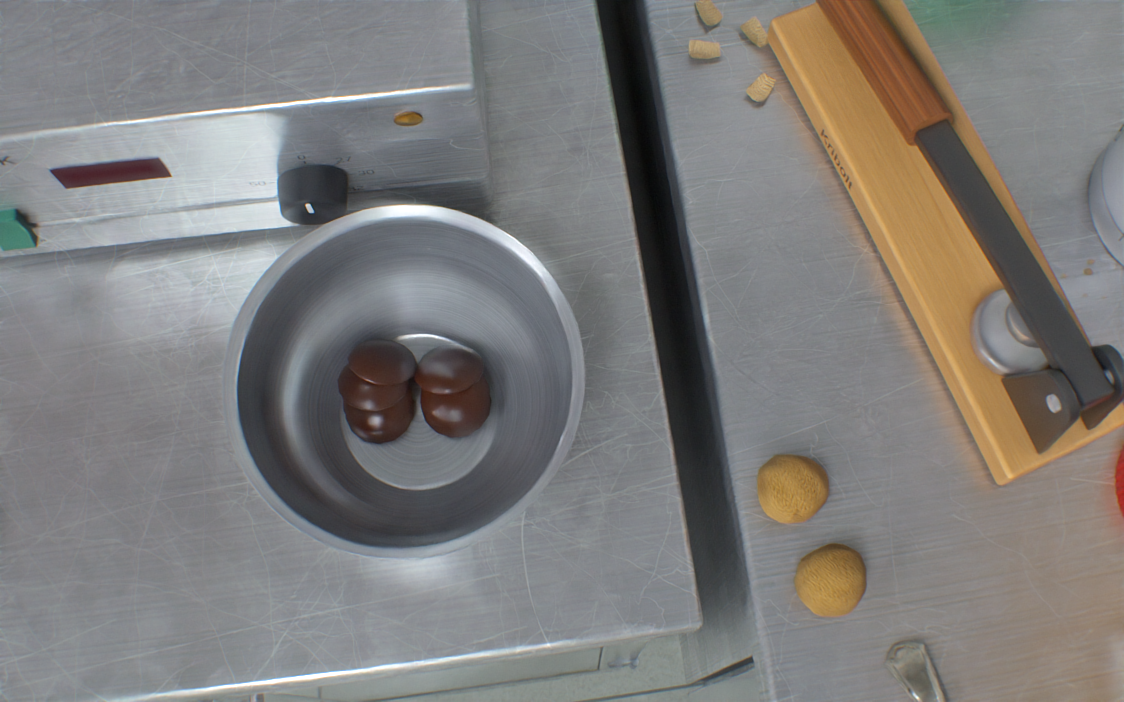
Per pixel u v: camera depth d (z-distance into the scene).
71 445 0.679
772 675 0.645
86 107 0.565
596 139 0.720
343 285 0.670
